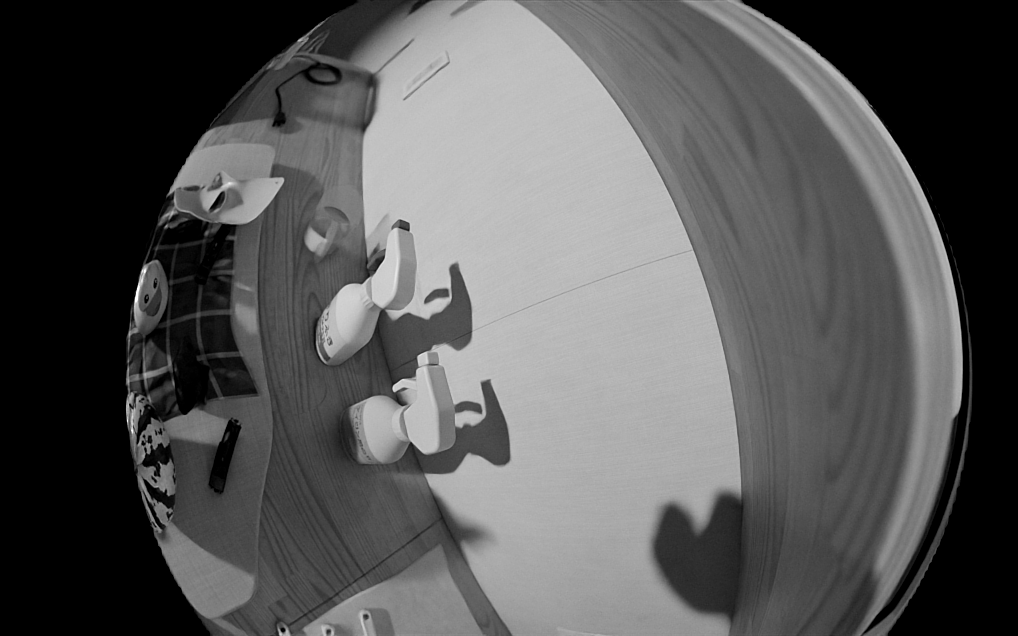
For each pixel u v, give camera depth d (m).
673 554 0.254
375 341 0.375
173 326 0.080
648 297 0.224
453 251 0.299
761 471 0.136
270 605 0.121
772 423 0.107
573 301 0.252
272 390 0.220
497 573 0.387
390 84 0.304
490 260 0.280
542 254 0.255
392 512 0.330
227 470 0.125
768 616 0.089
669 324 0.221
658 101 0.087
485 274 0.286
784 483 0.094
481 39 0.209
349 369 0.327
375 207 0.354
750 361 0.130
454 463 0.364
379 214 0.351
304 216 0.264
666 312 0.220
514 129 0.235
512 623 0.417
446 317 0.320
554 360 0.272
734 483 0.216
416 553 0.339
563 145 0.220
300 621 0.144
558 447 0.289
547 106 0.213
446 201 0.291
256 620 0.089
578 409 0.271
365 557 0.267
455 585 0.374
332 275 0.315
